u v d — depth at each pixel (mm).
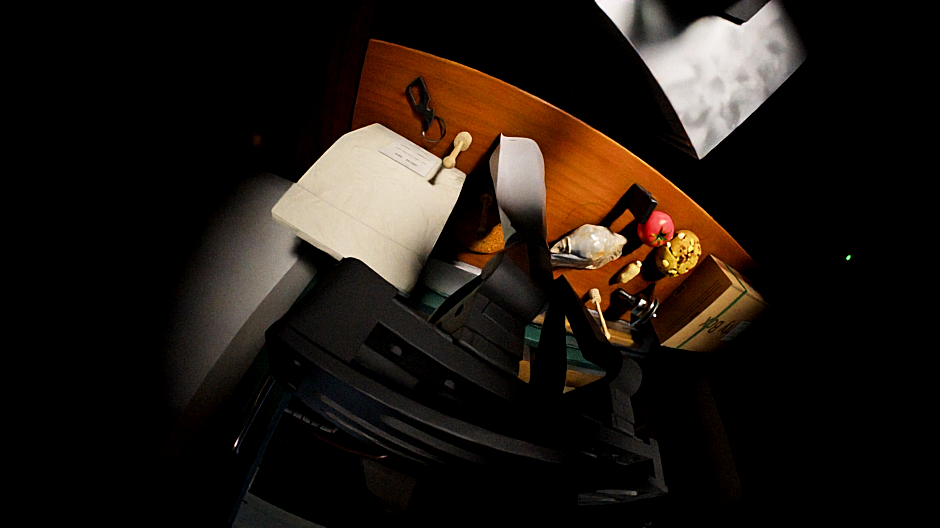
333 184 210
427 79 267
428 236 234
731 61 187
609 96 961
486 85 264
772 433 308
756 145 551
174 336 152
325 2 226
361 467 83
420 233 232
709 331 356
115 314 112
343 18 242
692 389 449
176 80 189
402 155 268
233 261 256
